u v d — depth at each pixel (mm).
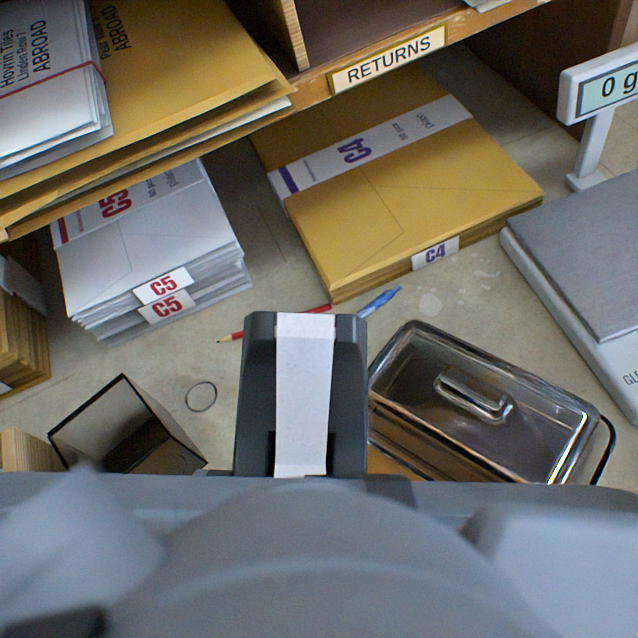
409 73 644
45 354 559
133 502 134
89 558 58
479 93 646
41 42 389
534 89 602
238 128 363
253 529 63
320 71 387
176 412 498
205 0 408
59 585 56
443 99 606
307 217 553
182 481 155
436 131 582
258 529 63
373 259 507
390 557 55
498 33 618
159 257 479
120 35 406
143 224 506
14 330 506
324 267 514
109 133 337
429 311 501
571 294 434
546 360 453
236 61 355
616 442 408
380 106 623
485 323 483
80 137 340
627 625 99
